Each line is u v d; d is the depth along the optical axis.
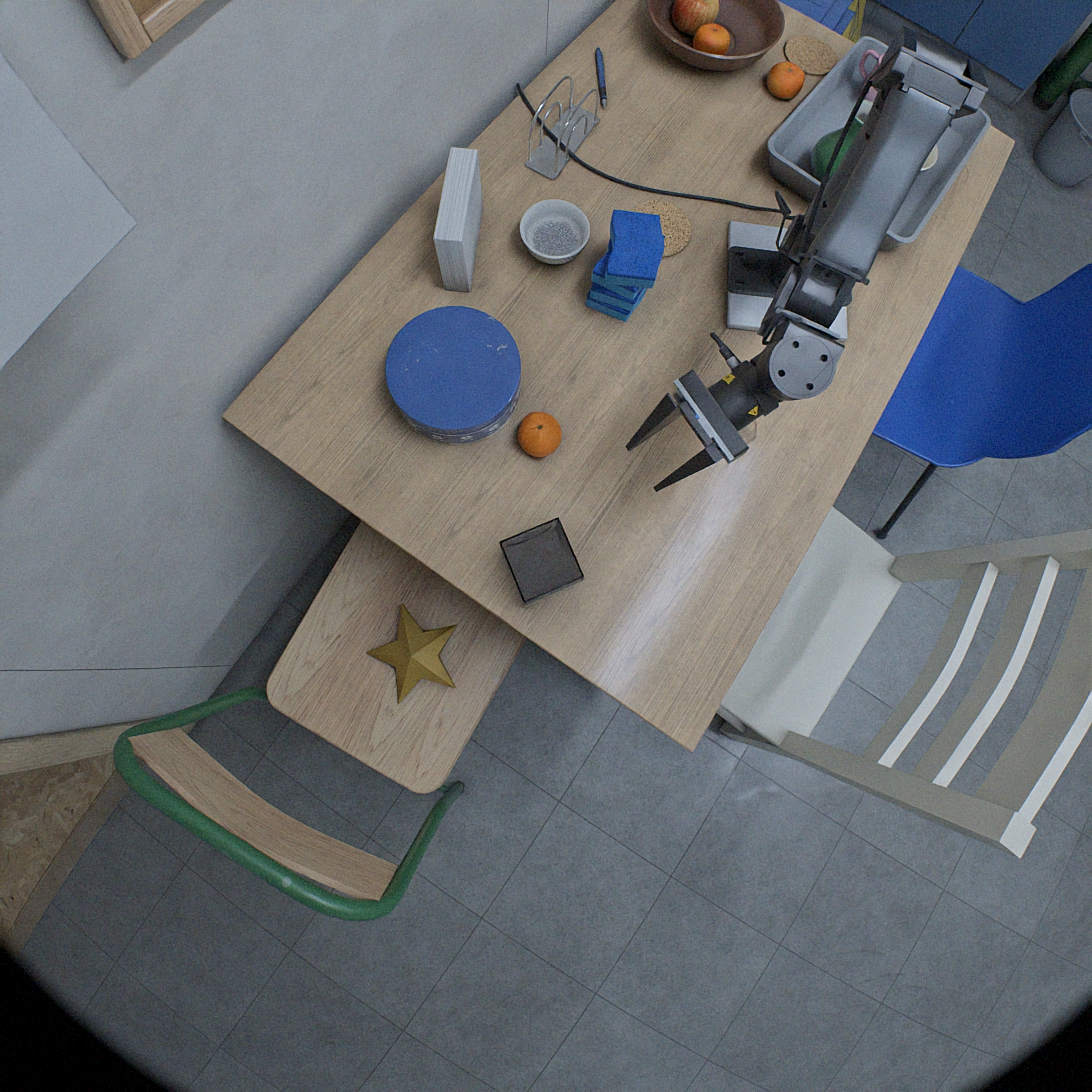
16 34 0.378
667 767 1.452
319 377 0.879
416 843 0.830
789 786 1.456
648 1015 1.295
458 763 1.424
